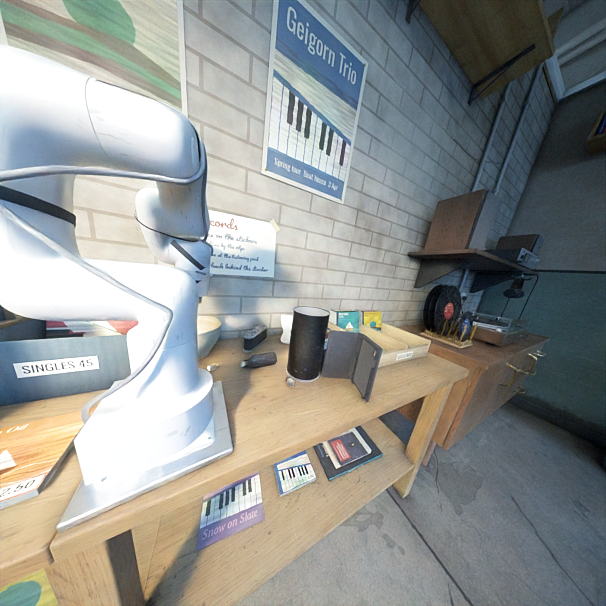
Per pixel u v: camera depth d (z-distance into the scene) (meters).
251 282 0.623
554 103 1.251
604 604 0.535
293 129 0.546
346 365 0.456
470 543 0.632
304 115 0.549
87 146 0.172
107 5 0.341
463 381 0.733
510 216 1.445
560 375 1.264
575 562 0.615
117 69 0.367
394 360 0.579
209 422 0.282
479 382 0.712
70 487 0.199
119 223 0.433
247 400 0.355
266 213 0.582
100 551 0.201
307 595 0.495
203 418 0.260
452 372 0.569
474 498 0.770
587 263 1.174
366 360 0.400
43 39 0.321
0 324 0.313
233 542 0.451
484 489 0.810
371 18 0.563
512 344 0.964
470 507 0.737
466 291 1.460
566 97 1.237
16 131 0.145
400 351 0.580
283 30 0.470
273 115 0.513
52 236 0.171
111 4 0.343
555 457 1.014
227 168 0.501
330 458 0.674
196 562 0.415
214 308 0.590
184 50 0.401
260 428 0.297
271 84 0.490
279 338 0.688
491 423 1.222
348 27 0.540
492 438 1.097
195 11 0.395
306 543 0.463
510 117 1.059
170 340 0.210
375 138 0.687
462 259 0.870
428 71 0.712
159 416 0.215
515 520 0.711
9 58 0.135
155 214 0.304
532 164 1.365
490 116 0.971
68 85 0.148
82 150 0.174
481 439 1.081
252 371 0.454
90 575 0.204
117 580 0.226
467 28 0.663
